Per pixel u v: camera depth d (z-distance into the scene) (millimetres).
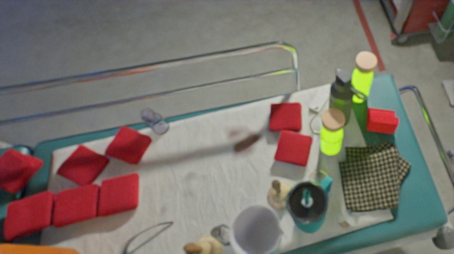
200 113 1029
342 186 918
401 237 886
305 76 2050
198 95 1971
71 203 855
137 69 862
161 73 2042
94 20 2235
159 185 916
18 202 857
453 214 980
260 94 1982
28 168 900
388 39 2204
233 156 960
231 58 2106
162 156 955
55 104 1924
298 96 1060
